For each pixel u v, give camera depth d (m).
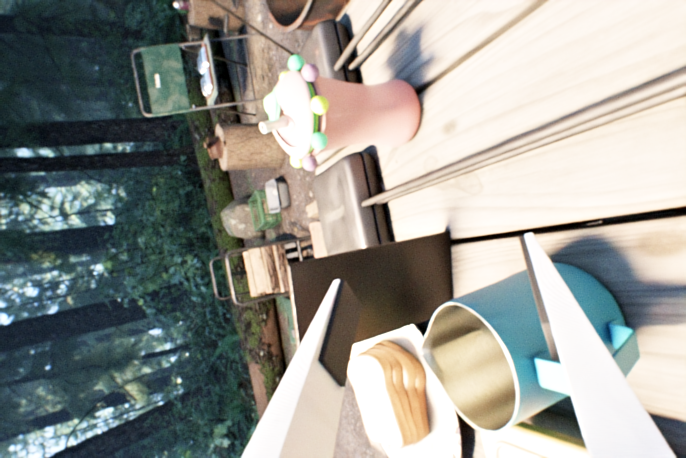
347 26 0.503
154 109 2.968
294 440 0.090
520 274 0.273
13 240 6.486
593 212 0.265
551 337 0.087
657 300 0.240
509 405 0.261
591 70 0.251
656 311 0.241
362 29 0.401
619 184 0.248
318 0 1.563
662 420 0.249
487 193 0.344
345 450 2.919
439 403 0.458
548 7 0.269
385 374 0.459
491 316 0.222
